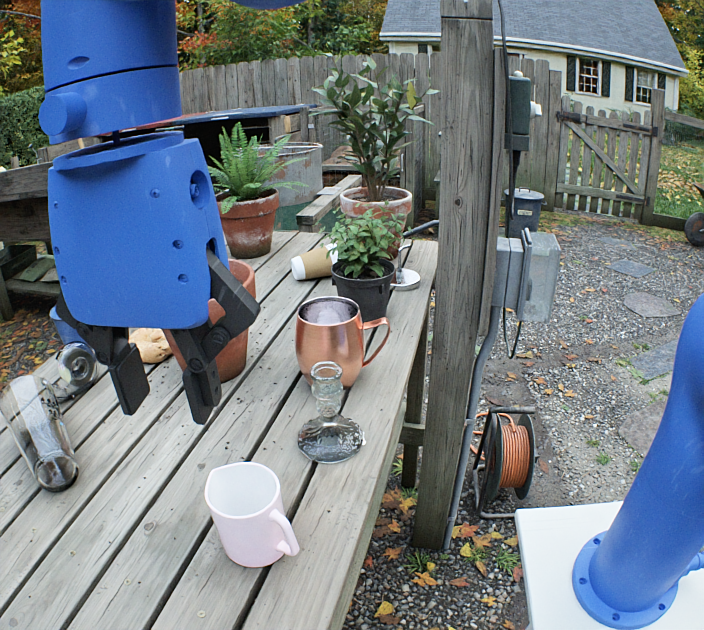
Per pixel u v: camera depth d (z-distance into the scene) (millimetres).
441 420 1013
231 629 327
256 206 995
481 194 771
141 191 207
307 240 1172
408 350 713
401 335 752
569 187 4157
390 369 670
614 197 4050
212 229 243
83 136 182
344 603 816
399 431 1279
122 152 192
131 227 216
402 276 925
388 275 737
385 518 1352
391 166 982
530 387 1904
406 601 1094
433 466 1083
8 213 2268
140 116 191
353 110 903
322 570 386
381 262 803
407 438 1344
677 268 3089
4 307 2550
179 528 424
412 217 3568
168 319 243
